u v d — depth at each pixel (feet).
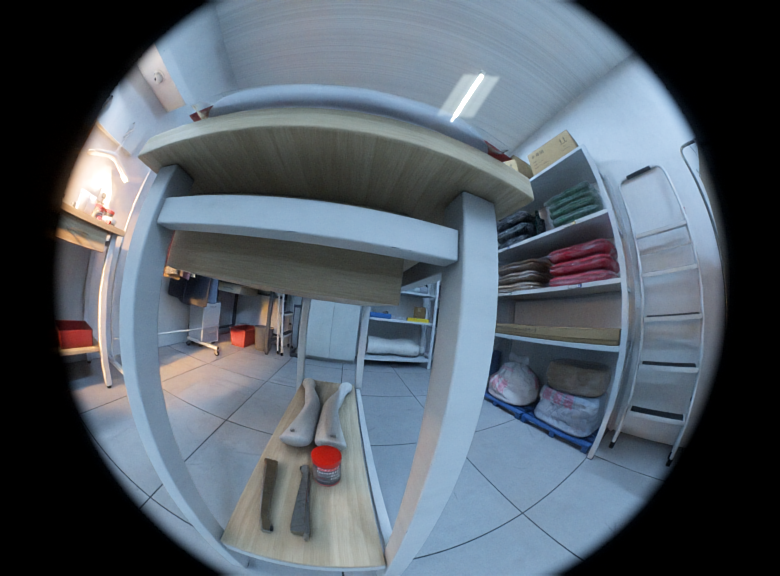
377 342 7.154
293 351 6.646
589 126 2.064
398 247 0.454
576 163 2.339
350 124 0.332
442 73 3.133
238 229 0.384
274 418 2.400
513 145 5.191
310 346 6.297
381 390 4.686
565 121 2.791
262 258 0.562
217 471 0.823
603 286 2.082
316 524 0.490
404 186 0.531
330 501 0.740
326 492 0.825
